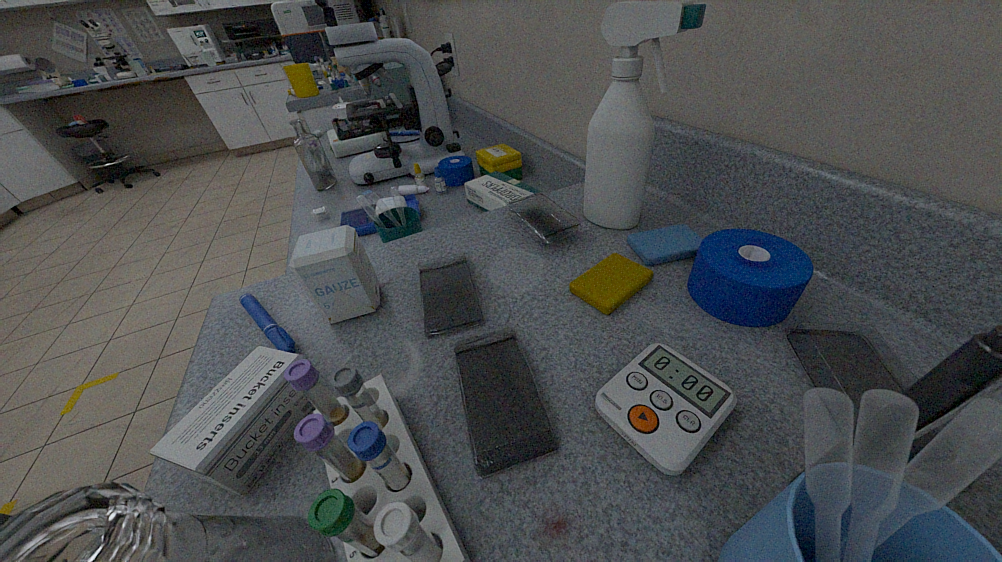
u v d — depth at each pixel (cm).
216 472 20.6
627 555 18.7
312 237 32.5
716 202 42.7
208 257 220.4
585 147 67.2
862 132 29.5
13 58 303.0
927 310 28.0
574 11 56.7
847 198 30.4
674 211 46.7
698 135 42.0
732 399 23.5
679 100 44.8
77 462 117.9
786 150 35.4
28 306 194.7
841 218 31.3
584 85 61.0
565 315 33.3
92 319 180.2
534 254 41.6
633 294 34.2
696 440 21.6
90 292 200.5
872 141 29.1
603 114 37.2
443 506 20.2
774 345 28.5
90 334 170.8
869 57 27.4
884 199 28.1
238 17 363.7
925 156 26.5
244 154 394.6
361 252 34.3
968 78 23.3
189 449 20.9
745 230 33.2
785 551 11.8
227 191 309.5
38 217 302.3
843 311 30.7
